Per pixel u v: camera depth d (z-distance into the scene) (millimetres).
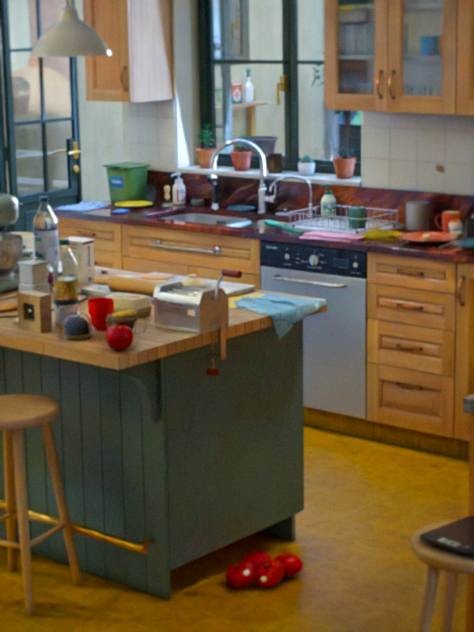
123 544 4613
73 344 4380
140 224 6991
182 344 4423
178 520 4653
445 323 5945
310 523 5337
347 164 6913
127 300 4712
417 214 6449
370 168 6773
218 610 4578
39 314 4531
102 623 4498
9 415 4526
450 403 5996
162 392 4516
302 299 4962
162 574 4659
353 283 6217
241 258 6631
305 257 6364
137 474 4655
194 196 7530
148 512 4652
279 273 6482
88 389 4741
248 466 4904
